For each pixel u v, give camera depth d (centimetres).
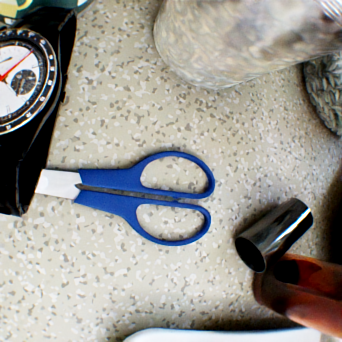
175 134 14.7
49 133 11.8
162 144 14.4
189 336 12.4
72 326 11.8
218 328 15.2
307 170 18.9
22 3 9.1
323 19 6.4
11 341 10.4
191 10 9.8
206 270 15.0
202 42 10.9
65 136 12.4
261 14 7.6
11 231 11.1
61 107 12.4
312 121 19.5
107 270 12.8
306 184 18.8
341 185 20.8
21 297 11.0
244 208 16.3
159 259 14.0
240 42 9.6
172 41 12.5
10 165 7.2
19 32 6.7
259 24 8.1
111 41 13.5
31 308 11.1
